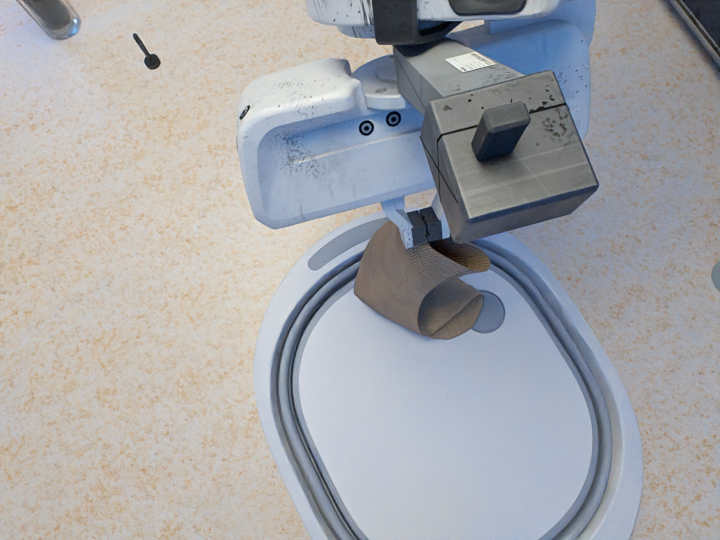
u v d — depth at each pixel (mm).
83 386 487
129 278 512
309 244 515
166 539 452
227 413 477
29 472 470
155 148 547
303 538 449
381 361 450
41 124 559
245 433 472
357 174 273
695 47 557
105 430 477
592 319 488
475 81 163
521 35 245
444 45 206
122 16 591
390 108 243
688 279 494
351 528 441
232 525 453
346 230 484
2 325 505
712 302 488
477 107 151
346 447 434
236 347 492
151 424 477
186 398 482
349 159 266
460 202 145
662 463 454
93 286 512
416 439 433
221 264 513
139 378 488
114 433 476
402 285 390
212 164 541
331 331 458
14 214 534
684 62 553
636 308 489
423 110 190
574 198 147
